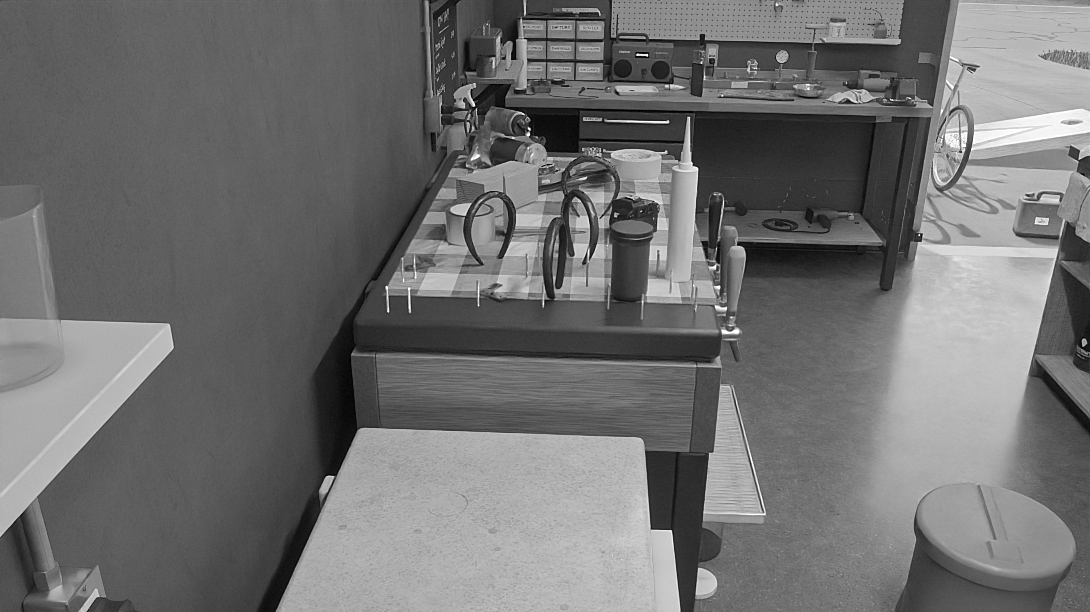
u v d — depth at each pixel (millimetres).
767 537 2764
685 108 4149
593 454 1619
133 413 1060
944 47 4429
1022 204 5189
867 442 3250
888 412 3441
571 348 1673
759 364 3784
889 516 2860
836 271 4729
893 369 3755
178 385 1177
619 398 1703
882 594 2537
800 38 4564
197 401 1237
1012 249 5062
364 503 1482
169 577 1162
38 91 855
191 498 1224
